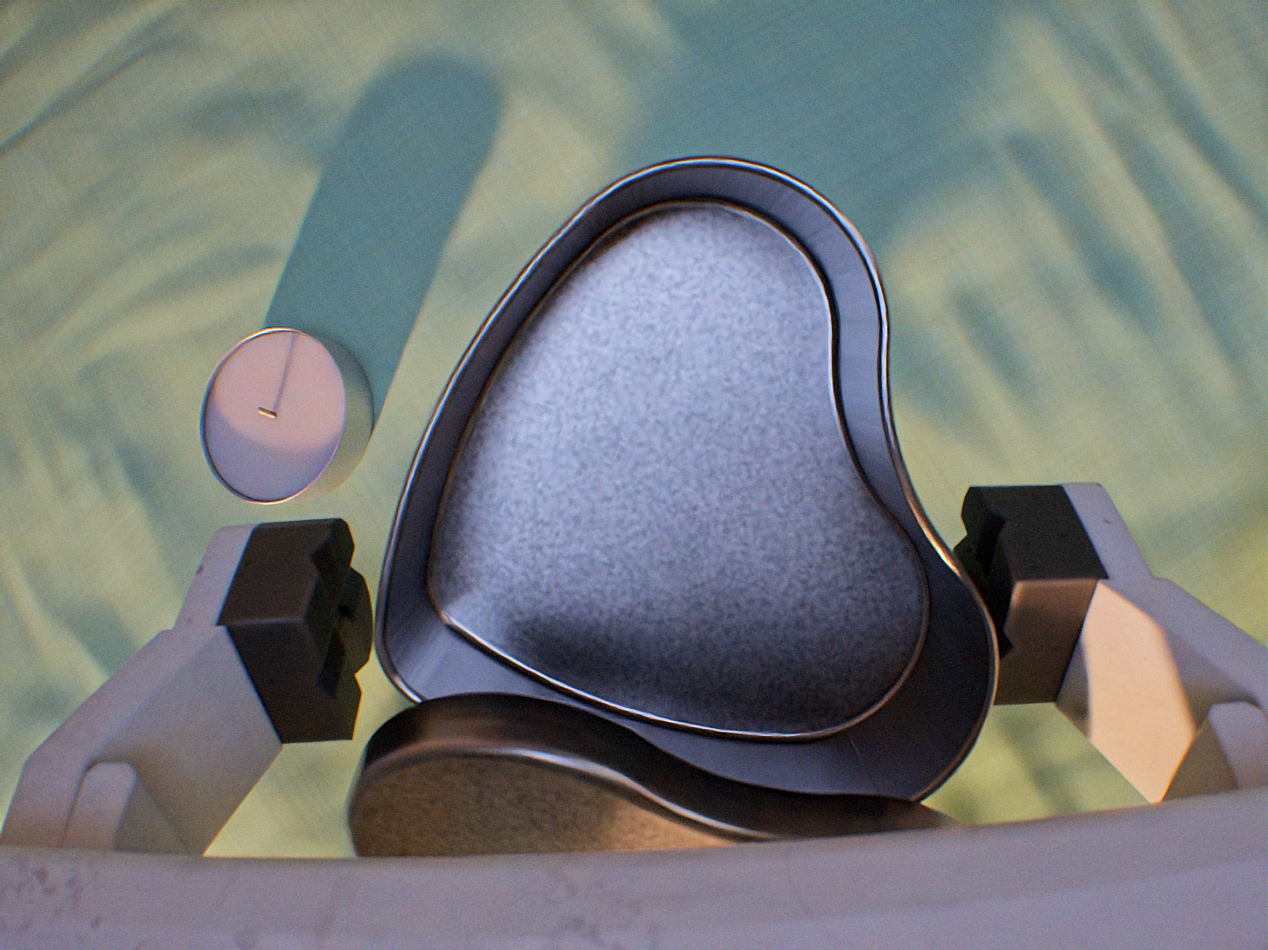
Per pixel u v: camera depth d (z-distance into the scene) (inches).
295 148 7.66
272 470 7.53
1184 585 8.21
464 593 4.36
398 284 7.87
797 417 4.31
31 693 8.42
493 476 4.23
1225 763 2.86
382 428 8.05
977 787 8.47
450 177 7.73
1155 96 7.55
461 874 2.22
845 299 3.91
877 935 2.11
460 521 4.26
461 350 7.96
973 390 7.99
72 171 7.61
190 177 7.67
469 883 2.20
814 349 4.23
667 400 4.22
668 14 7.50
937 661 4.43
